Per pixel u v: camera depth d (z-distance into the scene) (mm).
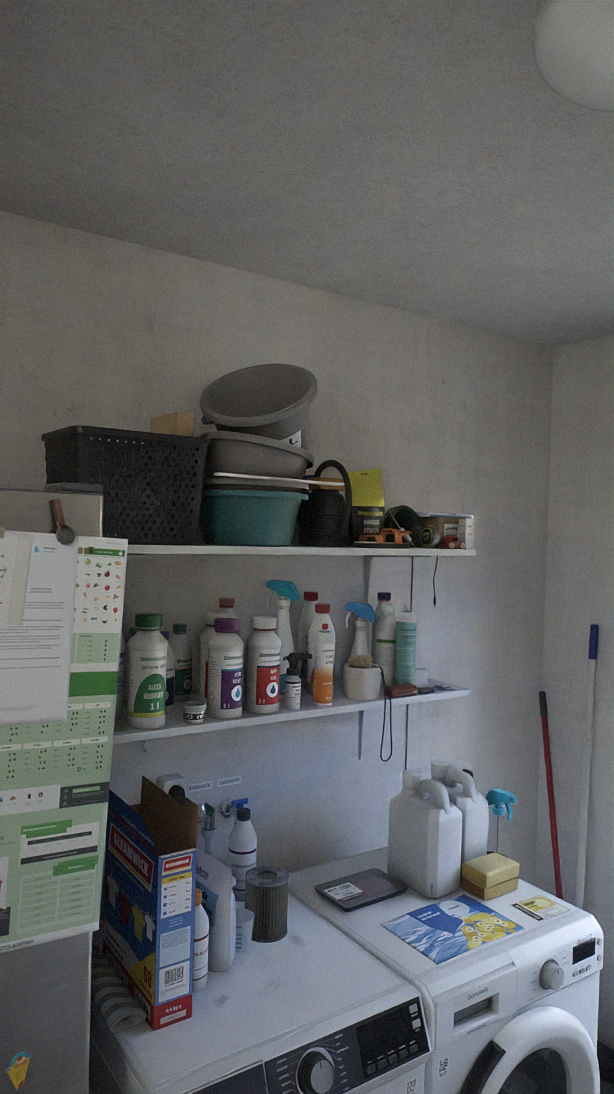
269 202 1666
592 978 1915
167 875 1461
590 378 2724
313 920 1886
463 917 1918
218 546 1755
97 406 1892
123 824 1599
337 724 2342
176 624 1979
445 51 1126
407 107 1278
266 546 1839
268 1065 1394
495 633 2727
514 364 2739
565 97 1112
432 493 2534
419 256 1965
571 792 2762
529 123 1316
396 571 2456
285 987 1607
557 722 2817
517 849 2829
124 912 1586
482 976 1707
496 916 1926
